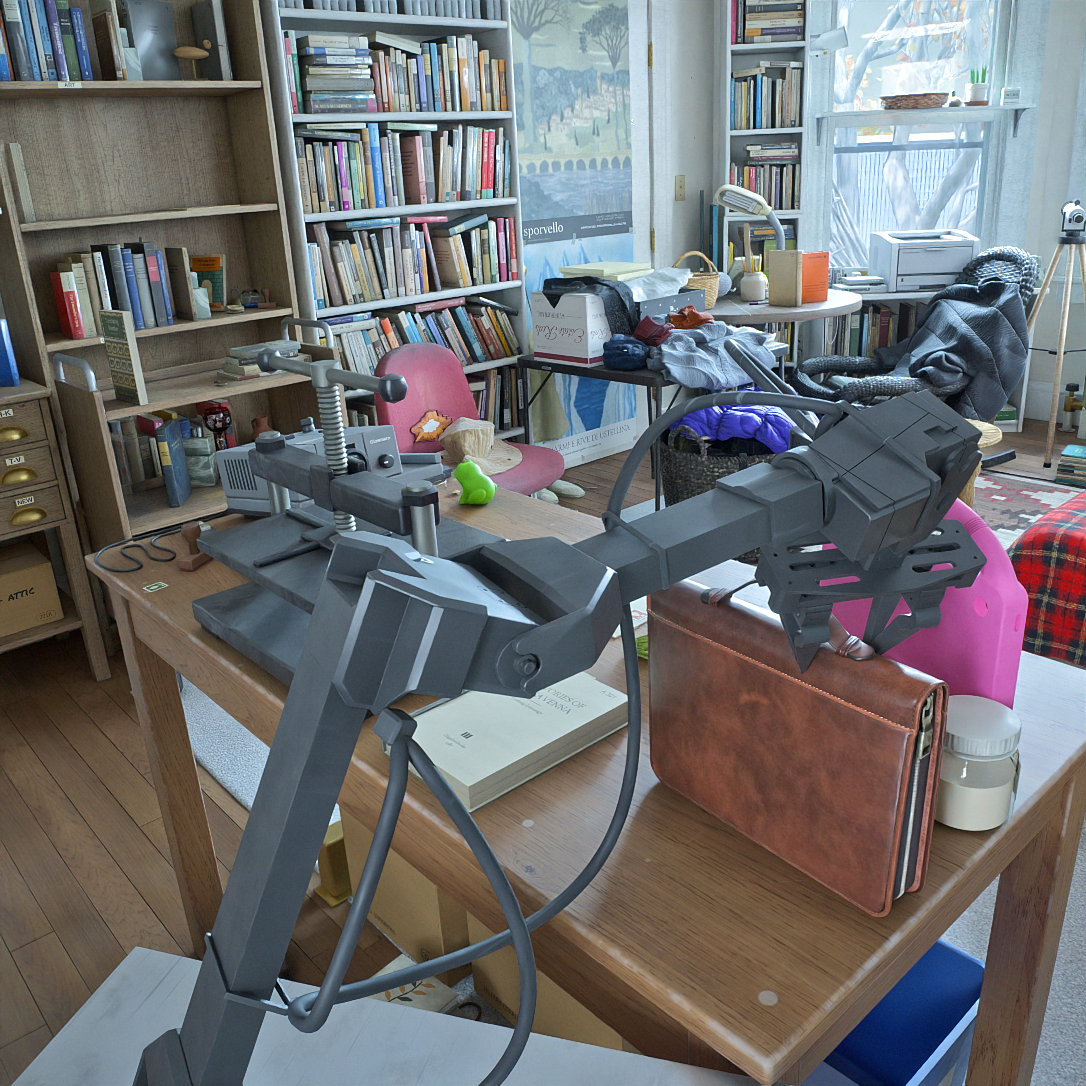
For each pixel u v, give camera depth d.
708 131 4.625
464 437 3.034
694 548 0.479
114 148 2.889
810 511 0.507
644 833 0.826
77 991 1.726
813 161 4.653
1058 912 1.083
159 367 3.138
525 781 0.901
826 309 3.809
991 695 0.828
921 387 3.971
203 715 2.608
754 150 4.425
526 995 0.438
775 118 4.375
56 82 2.514
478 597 0.428
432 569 0.452
